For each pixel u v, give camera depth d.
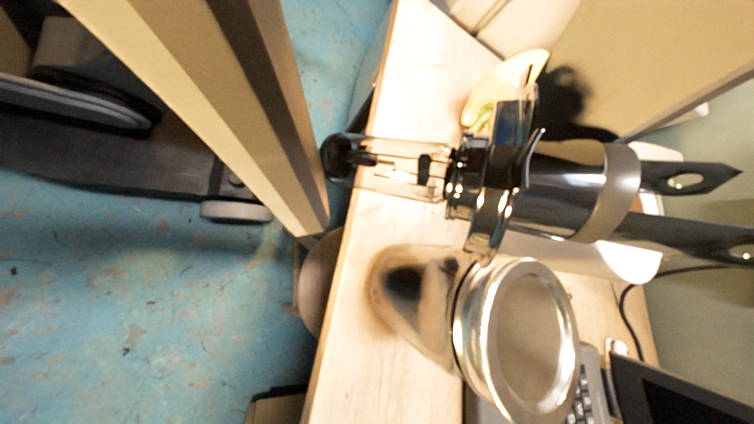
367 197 0.221
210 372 0.718
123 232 0.678
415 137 0.260
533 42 0.360
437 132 0.277
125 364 0.651
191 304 0.717
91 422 0.624
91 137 0.561
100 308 0.645
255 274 0.801
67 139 0.547
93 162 0.556
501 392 0.089
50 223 0.633
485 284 0.100
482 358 0.089
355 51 1.128
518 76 0.227
